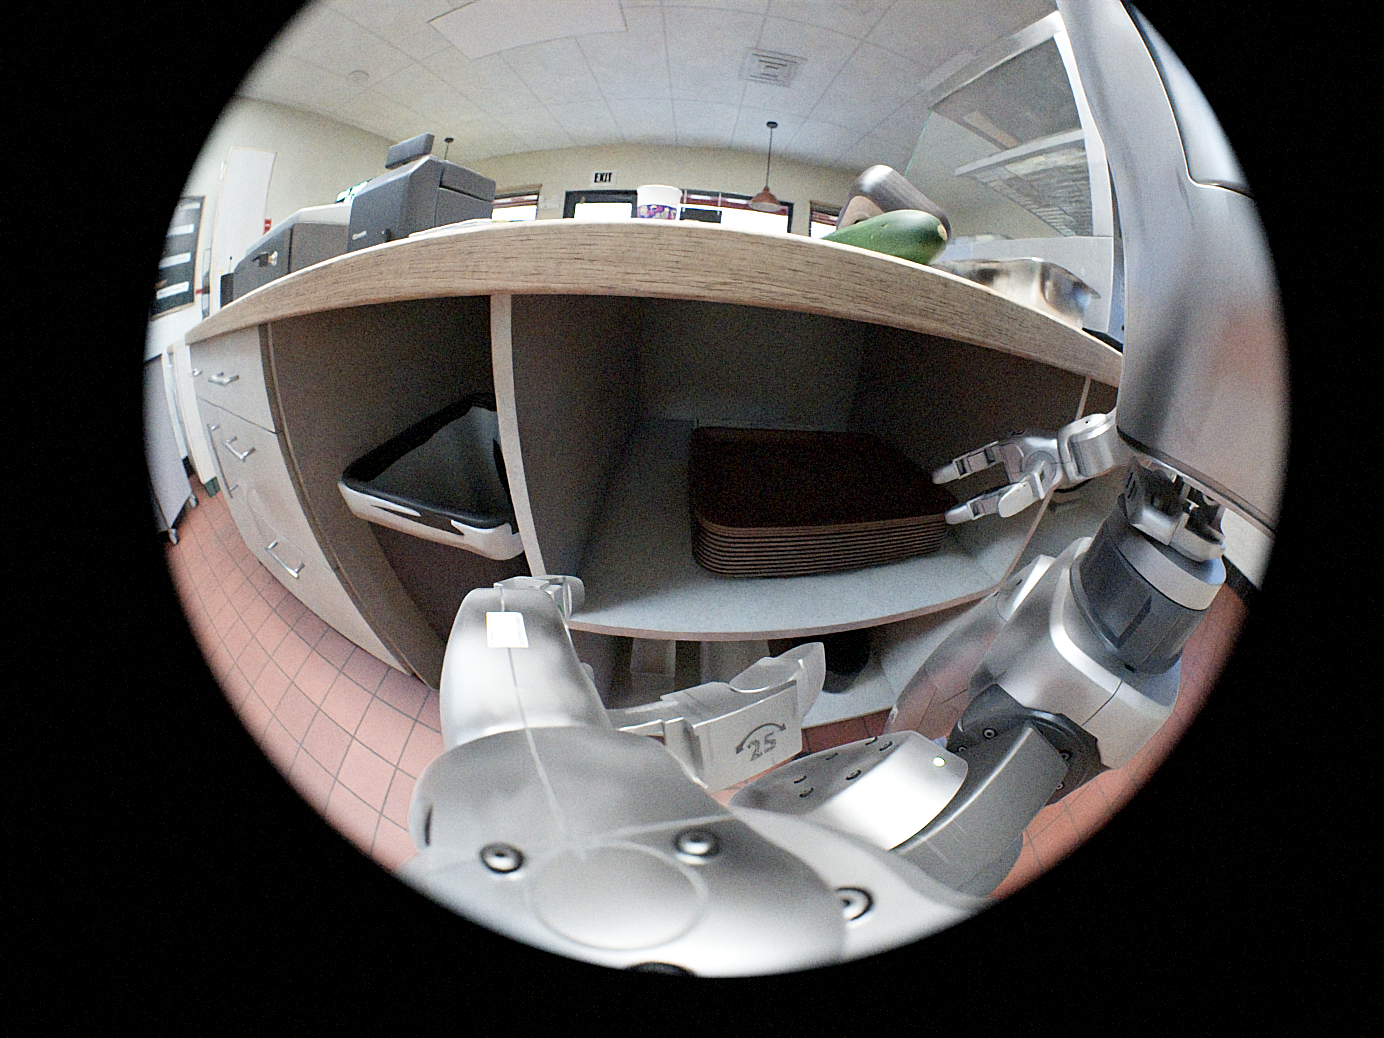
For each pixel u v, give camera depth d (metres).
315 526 0.250
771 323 0.874
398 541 0.331
